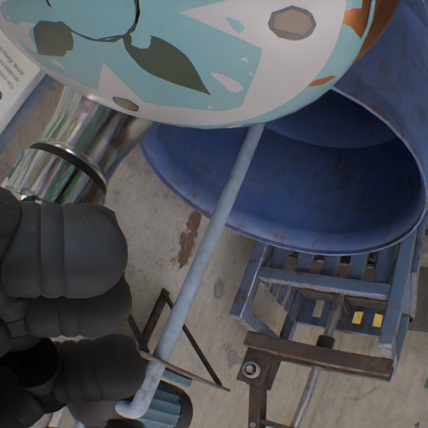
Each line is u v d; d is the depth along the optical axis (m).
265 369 0.973
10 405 0.061
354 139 0.854
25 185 0.143
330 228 0.747
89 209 0.057
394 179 0.698
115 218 0.063
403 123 0.422
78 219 0.054
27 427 0.065
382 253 0.878
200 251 0.599
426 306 2.093
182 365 0.928
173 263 0.873
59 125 0.160
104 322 0.067
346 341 2.219
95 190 0.159
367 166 0.787
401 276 0.796
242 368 0.973
